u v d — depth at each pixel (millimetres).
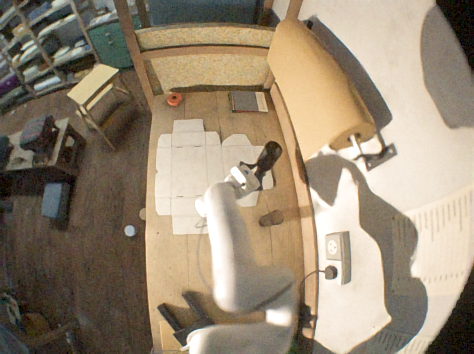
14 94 1922
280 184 763
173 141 848
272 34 639
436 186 115
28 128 1171
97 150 1826
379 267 251
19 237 1428
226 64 850
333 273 383
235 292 221
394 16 104
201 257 664
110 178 1704
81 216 1560
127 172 1723
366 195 348
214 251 329
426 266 96
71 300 1220
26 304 1083
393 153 246
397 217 226
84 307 1206
